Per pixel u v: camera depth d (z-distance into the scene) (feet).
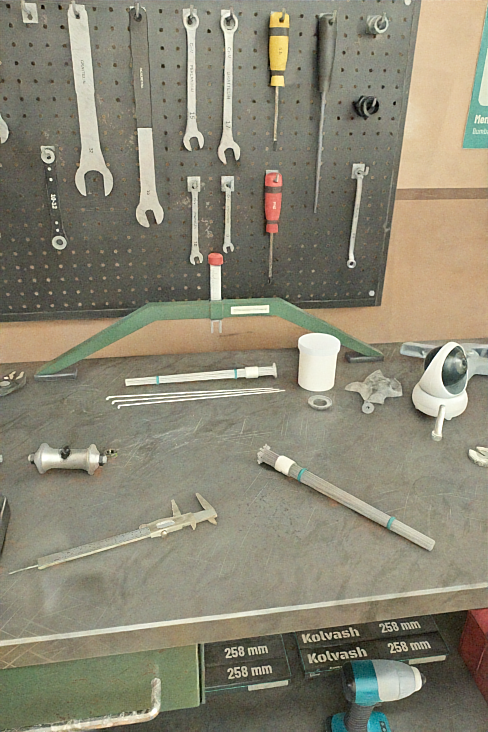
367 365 3.638
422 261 3.778
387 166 3.397
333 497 2.432
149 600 1.974
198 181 3.258
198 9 2.887
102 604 1.956
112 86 2.983
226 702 3.604
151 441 2.839
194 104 3.050
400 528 2.256
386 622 4.041
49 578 2.054
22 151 3.055
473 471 2.659
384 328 3.964
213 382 3.402
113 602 1.964
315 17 3.036
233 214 3.384
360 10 3.002
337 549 2.202
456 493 2.514
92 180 3.176
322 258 3.596
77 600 1.969
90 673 1.982
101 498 2.448
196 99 3.073
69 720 1.915
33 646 1.842
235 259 3.511
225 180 3.278
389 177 3.429
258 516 2.362
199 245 3.436
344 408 3.155
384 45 3.096
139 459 2.703
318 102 3.175
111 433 2.897
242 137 3.196
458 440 2.889
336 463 2.699
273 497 2.472
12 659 1.854
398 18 3.047
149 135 3.077
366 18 3.024
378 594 2.012
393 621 4.049
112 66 2.942
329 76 3.045
